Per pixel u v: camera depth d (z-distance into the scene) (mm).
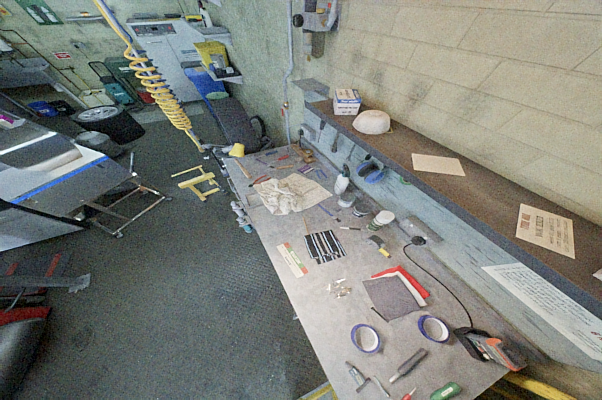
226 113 1295
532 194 426
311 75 981
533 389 616
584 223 374
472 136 485
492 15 364
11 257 1717
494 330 678
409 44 513
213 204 2115
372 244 867
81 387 1154
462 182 453
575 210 388
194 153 2766
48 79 3117
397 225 914
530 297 529
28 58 3093
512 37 355
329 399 1109
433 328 683
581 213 383
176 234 1863
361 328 685
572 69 316
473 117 465
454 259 703
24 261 1683
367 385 587
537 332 559
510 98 395
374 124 577
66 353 1262
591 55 296
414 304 716
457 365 617
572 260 324
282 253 878
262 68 1534
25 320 1149
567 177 377
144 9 3111
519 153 422
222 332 1332
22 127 1259
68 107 3579
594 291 291
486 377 597
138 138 3042
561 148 366
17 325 1112
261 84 1741
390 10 515
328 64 830
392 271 810
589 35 290
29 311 1298
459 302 735
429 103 539
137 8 3075
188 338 1311
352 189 1125
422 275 808
